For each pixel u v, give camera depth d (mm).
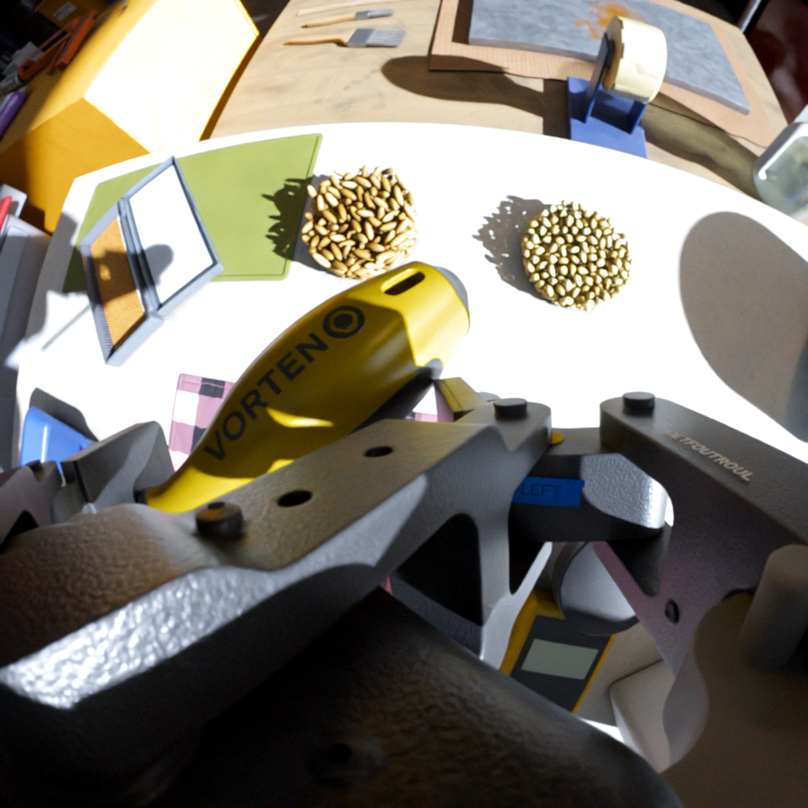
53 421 332
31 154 392
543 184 308
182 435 345
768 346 271
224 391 339
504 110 440
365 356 85
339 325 86
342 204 292
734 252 278
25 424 343
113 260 368
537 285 291
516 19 420
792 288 266
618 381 293
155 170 357
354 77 476
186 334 350
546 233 287
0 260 353
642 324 292
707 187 284
